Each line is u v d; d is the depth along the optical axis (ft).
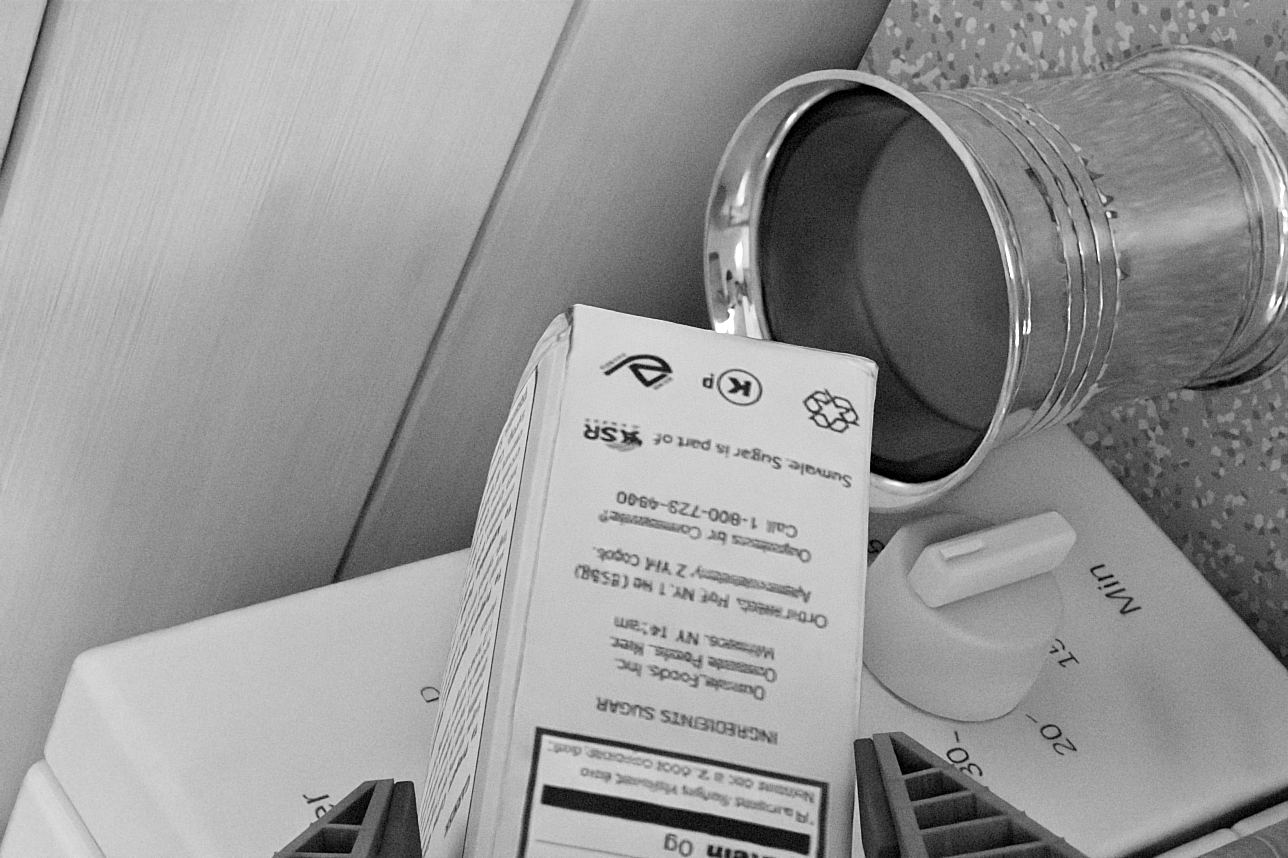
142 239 2.135
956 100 1.933
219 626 1.767
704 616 1.031
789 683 1.018
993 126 1.907
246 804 1.677
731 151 1.997
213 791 1.675
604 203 2.448
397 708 1.770
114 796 1.708
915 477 1.945
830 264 2.079
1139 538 2.143
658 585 1.035
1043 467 2.163
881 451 2.002
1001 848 0.843
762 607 1.038
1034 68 2.243
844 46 2.483
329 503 2.539
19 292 2.098
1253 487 2.158
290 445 2.440
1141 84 2.036
